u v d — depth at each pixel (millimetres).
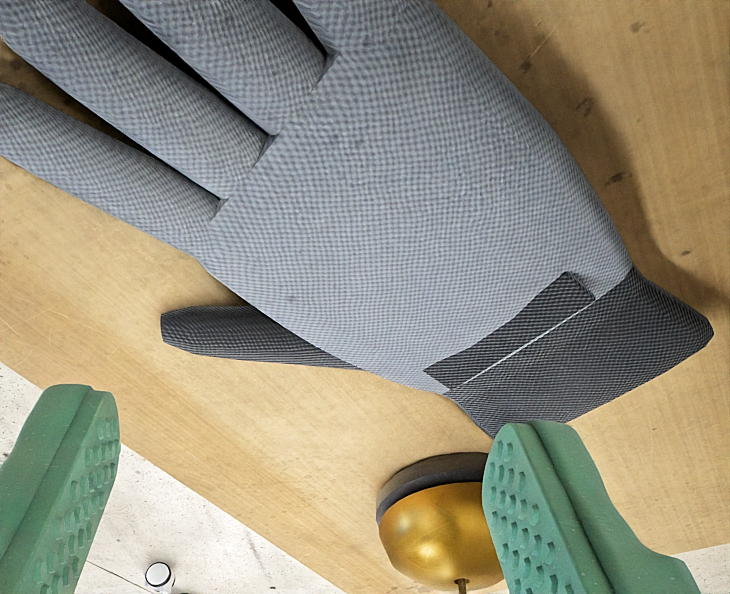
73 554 95
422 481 332
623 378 254
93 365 293
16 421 1885
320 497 376
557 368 253
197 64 168
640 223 215
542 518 93
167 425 327
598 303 226
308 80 170
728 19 165
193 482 371
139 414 321
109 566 2709
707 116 185
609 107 185
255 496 380
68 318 269
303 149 183
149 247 236
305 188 191
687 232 216
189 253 220
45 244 238
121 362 290
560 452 100
